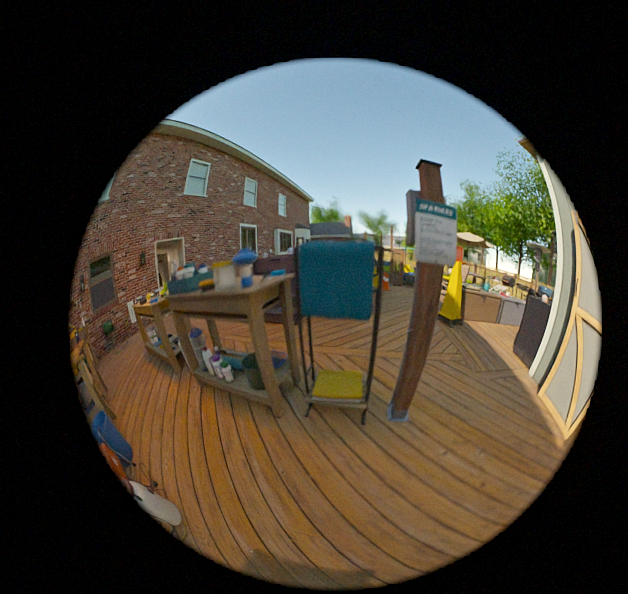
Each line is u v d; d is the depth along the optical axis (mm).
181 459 502
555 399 416
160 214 2018
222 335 2133
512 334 2000
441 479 523
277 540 247
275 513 407
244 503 415
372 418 1035
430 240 585
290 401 1179
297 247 714
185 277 750
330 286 737
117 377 777
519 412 688
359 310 755
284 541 250
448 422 892
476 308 2479
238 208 5154
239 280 996
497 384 1088
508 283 4155
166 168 1304
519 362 1279
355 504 490
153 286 2505
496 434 637
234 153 3356
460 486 427
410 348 850
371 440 872
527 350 1174
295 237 11095
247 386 1025
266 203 6920
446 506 346
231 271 722
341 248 668
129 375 935
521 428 545
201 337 1053
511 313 2277
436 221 544
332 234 12830
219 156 2906
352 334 2191
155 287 2578
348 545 253
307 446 838
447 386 1229
